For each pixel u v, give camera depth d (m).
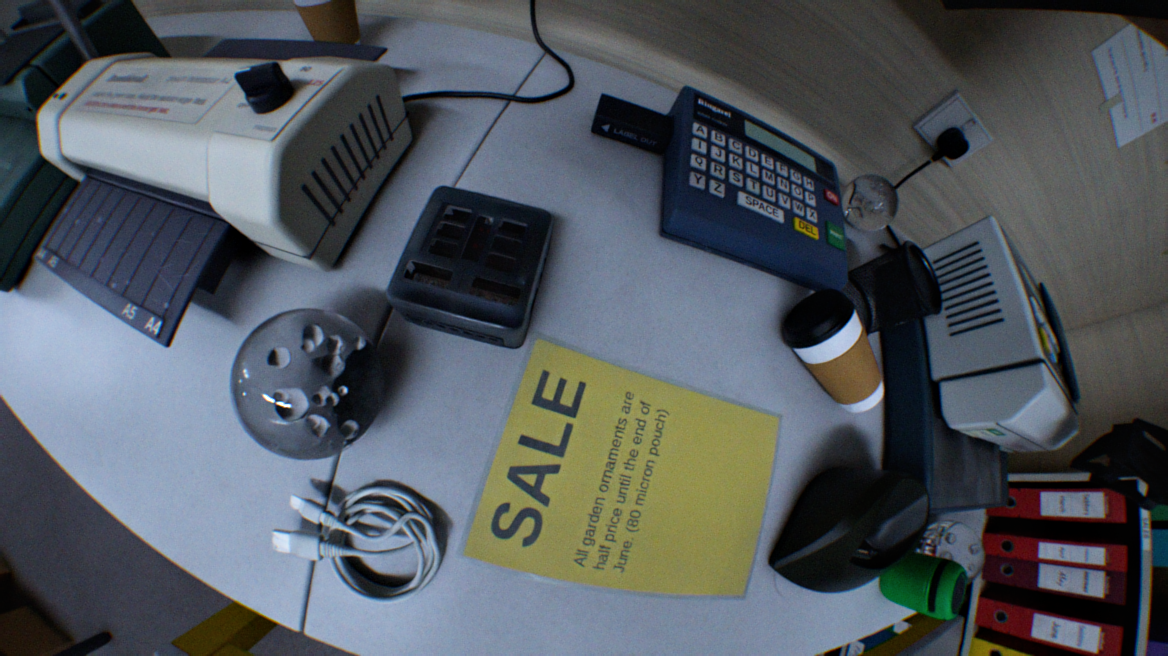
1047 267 0.332
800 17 0.230
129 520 0.077
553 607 0.147
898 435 0.236
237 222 0.115
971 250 0.206
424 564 0.132
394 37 0.267
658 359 0.219
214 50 0.154
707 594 0.168
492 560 0.149
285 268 0.168
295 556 0.116
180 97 0.090
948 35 0.171
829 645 0.168
